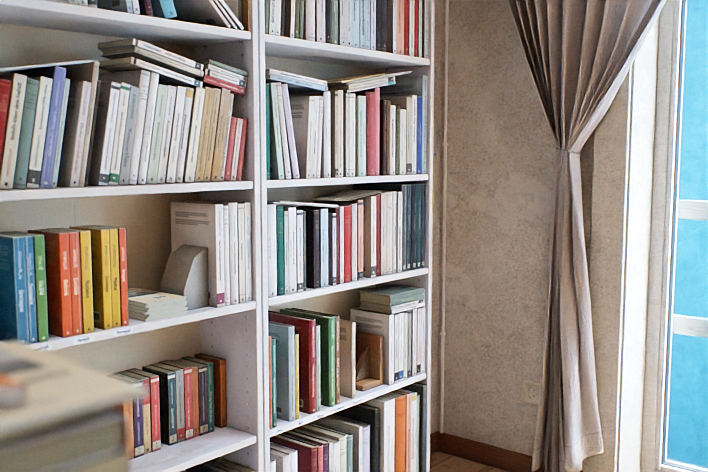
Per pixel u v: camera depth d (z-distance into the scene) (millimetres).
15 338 1498
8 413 524
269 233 1973
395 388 2418
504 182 2776
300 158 2071
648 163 2603
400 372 2440
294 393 2086
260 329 1960
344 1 2121
